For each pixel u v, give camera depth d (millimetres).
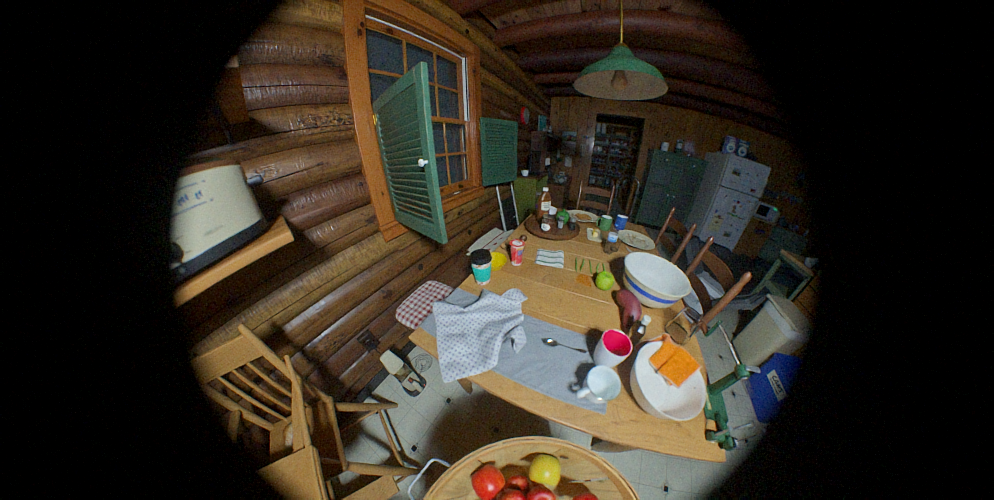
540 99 2326
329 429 329
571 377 388
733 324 996
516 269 798
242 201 183
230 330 261
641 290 514
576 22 750
